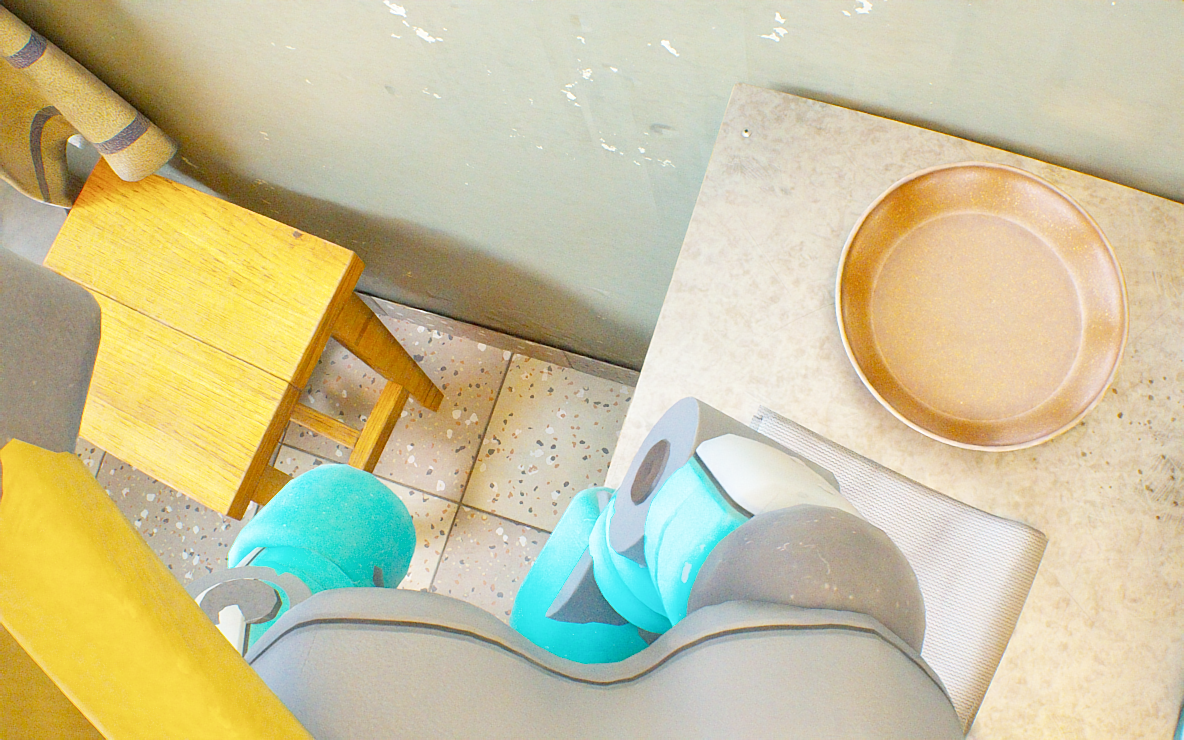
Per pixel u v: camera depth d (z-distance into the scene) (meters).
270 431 1.003
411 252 1.195
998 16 0.497
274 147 1.010
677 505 0.136
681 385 0.576
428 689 0.098
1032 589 0.522
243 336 1.023
